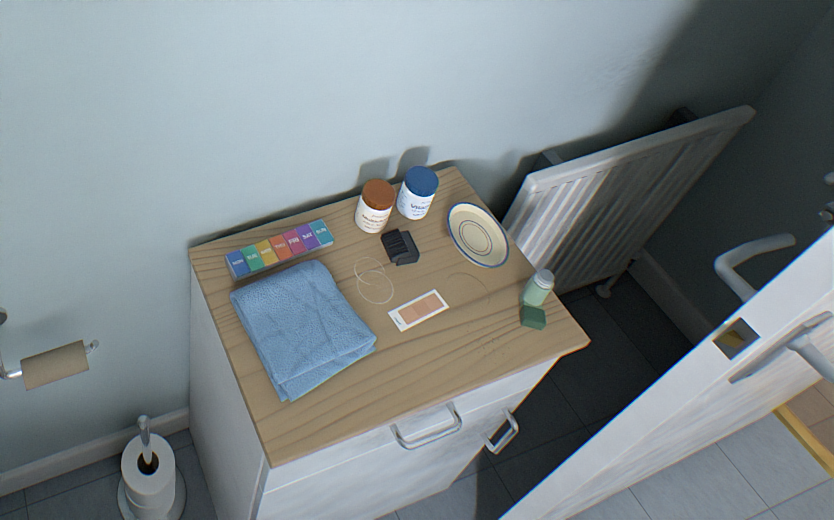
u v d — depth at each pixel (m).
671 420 0.904
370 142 1.079
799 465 1.526
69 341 1.190
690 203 1.659
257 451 0.945
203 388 1.272
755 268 1.539
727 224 1.580
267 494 0.993
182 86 0.855
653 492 1.496
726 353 0.772
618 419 0.954
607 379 1.668
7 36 0.718
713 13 1.158
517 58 1.056
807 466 1.525
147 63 0.809
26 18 0.711
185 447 1.583
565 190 1.264
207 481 1.509
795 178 1.415
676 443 1.189
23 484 1.517
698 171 1.426
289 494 1.036
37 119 0.812
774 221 1.476
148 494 1.342
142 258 1.088
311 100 0.958
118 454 1.576
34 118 0.809
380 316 0.988
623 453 0.965
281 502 1.053
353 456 1.008
